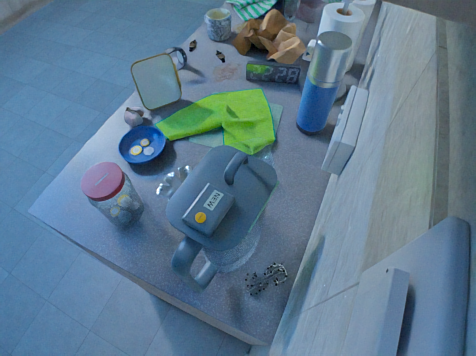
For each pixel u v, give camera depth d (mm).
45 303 1314
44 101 2112
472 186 99
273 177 376
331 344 170
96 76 2269
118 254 558
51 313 1289
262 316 499
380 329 87
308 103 652
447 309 76
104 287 1369
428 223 111
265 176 377
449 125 137
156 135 714
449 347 70
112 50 2474
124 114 730
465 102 127
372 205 209
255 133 727
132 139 710
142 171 668
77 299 1332
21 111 2054
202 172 380
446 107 144
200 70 877
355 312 133
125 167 674
